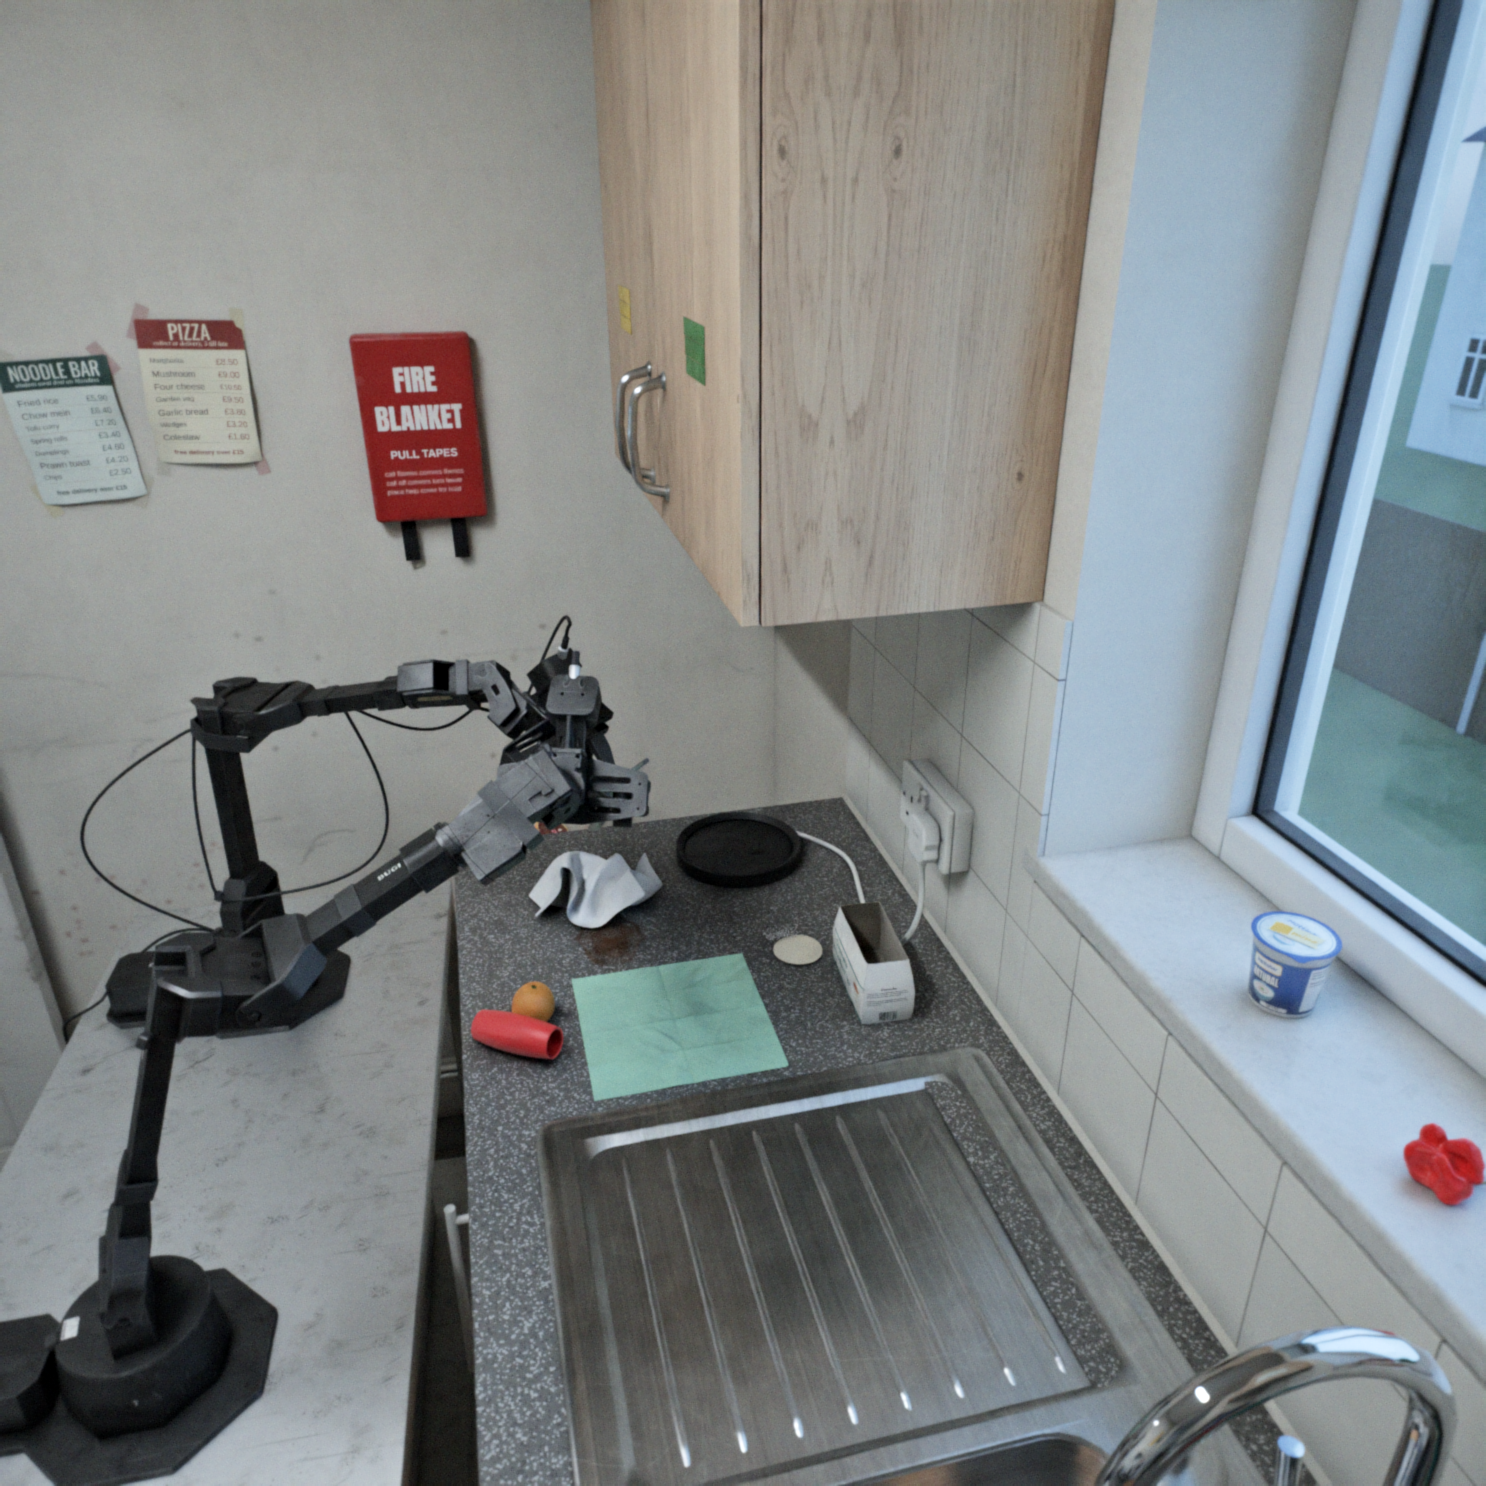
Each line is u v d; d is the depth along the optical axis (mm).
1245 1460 881
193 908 1783
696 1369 956
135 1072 1455
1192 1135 986
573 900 1542
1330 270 969
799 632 2025
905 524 1080
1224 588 1123
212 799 2068
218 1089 1425
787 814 1786
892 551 1089
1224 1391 561
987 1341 977
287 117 1669
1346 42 931
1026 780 1212
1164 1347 964
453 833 998
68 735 1961
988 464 1075
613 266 1600
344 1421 1044
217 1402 1053
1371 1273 796
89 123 1620
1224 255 981
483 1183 1128
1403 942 987
